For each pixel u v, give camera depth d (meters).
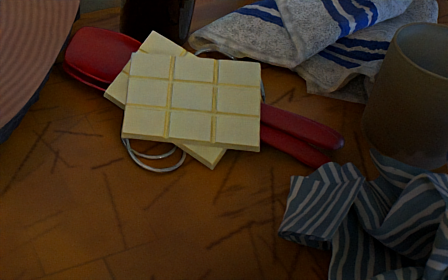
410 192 0.427
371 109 0.553
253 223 0.494
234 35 0.660
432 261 0.398
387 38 0.631
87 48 0.618
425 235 0.435
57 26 0.605
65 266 0.454
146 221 0.491
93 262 0.458
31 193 0.506
